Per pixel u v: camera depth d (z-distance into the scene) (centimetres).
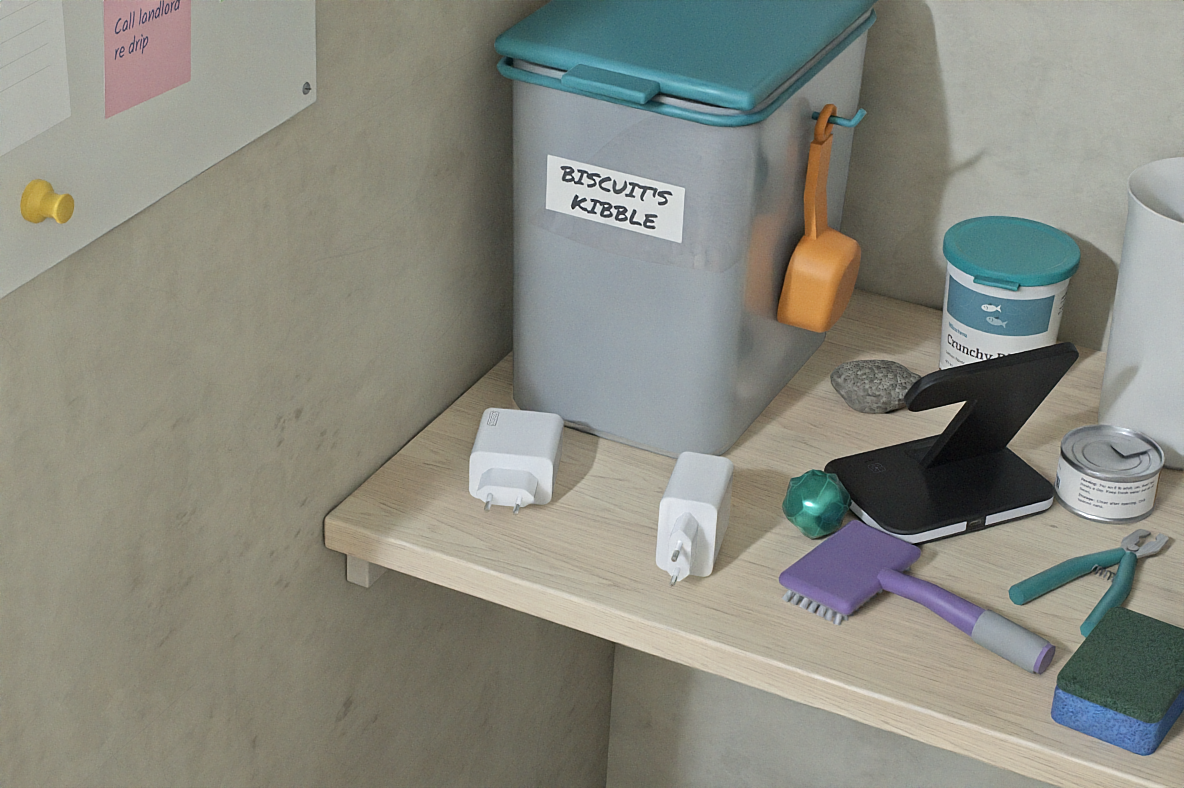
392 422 163.0
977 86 177.3
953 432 158.4
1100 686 139.0
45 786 134.6
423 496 159.5
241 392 143.2
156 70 124.4
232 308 139.7
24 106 115.0
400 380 162.5
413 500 159.0
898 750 207.7
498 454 157.6
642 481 162.4
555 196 159.0
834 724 209.6
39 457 125.6
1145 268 161.4
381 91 149.4
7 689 128.5
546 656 201.8
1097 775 138.0
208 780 152.2
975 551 156.7
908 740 206.7
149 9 122.4
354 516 156.9
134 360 131.5
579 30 156.7
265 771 159.2
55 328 123.9
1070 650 147.5
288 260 144.2
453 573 153.7
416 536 155.2
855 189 185.6
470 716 189.8
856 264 166.7
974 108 178.1
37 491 126.2
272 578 153.0
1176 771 137.6
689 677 214.8
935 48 177.4
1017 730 140.2
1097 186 176.4
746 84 149.9
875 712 143.2
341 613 163.5
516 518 157.6
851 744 209.8
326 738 166.5
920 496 159.3
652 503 160.0
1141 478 158.8
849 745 209.9
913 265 186.2
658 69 151.4
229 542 146.6
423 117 155.5
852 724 208.7
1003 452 164.8
